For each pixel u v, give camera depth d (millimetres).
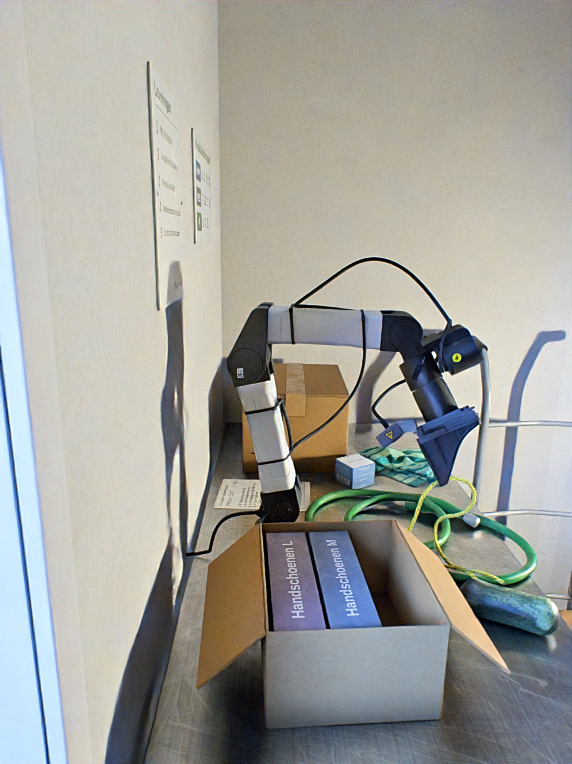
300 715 648
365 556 882
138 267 620
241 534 1078
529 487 1868
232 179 1591
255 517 1145
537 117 1570
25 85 301
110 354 514
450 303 1700
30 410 312
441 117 1564
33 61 343
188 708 677
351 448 1535
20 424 313
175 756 614
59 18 384
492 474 1852
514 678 732
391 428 886
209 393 1365
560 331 1732
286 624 646
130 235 584
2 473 318
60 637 359
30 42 339
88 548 456
